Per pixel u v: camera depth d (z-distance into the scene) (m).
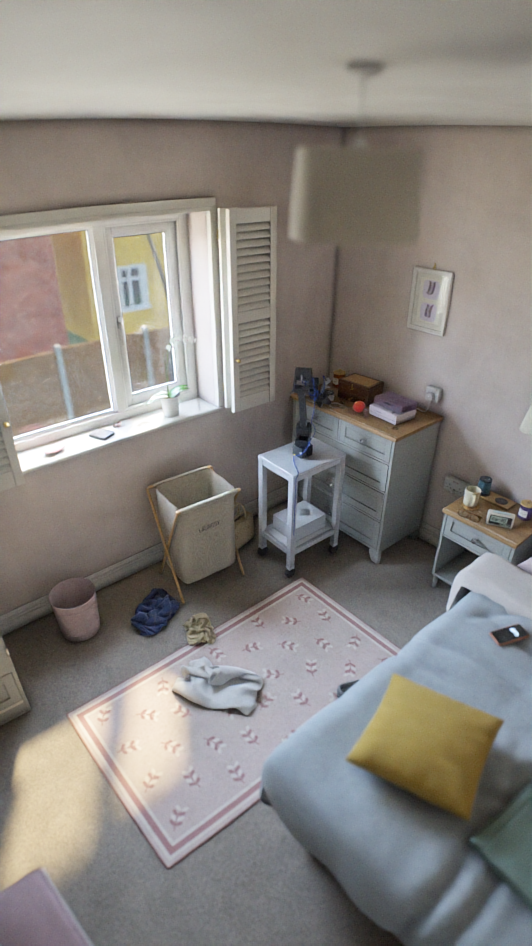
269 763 1.757
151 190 2.471
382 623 3.004
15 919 1.370
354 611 3.085
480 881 1.367
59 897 1.451
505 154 2.395
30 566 2.888
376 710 1.876
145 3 0.611
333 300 3.551
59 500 2.841
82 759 2.307
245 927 1.744
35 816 2.076
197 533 2.984
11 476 2.426
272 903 1.814
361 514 3.389
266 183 2.853
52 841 1.992
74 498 2.896
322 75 1.201
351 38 0.817
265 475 3.195
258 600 3.165
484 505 2.978
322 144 2.973
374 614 3.063
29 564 2.879
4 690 2.381
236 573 3.370
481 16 0.635
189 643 2.867
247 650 2.839
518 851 1.399
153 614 2.994
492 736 1.659
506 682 1.965
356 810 1.557
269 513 3.932
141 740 2.390
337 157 1.038
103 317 2.779
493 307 2.733
